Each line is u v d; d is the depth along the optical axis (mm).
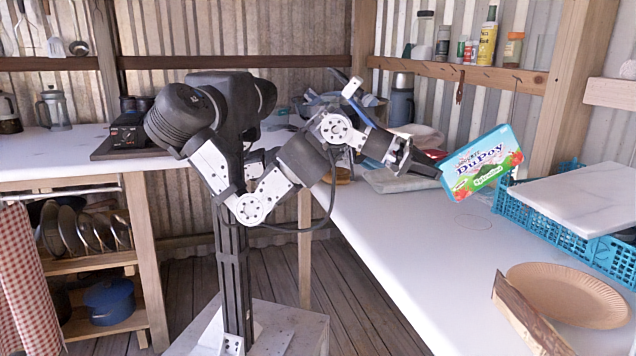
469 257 767
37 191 2038
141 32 1926
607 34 906
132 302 1738
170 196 2222
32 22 1769
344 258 2425
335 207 994
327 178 1131
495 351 535
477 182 670
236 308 1011
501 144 666
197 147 678
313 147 668
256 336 1113
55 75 1867
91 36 1852
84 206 1864
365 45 2105
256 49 2083
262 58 2065
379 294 2085
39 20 1773
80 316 1731
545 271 709
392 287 689
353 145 653
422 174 649
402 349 1715
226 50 2042
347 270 2299
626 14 877
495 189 985
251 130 930
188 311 1945
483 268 730
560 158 997
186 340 1123
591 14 875
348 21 2196
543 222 820
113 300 1651
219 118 757
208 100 725
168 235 2324
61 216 1496
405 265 738
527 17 1167
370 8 2044
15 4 1749
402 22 1850
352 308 1975
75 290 1908
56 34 1830
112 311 1655
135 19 1900
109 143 1495
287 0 2067
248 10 2007
